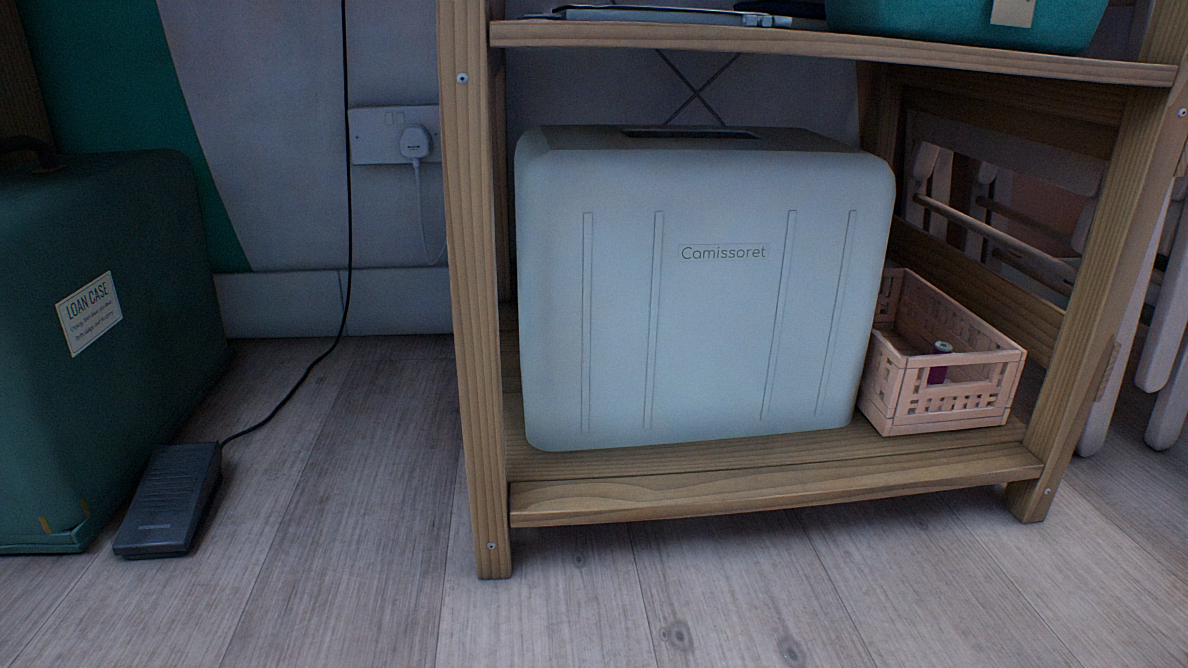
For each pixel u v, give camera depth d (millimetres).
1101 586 582
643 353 636
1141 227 530
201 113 931
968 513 692
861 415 733
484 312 499
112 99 905
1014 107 708
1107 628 536
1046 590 581
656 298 613
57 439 568
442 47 419
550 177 560
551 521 588
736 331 641
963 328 774
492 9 849
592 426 662
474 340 507
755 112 1023
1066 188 685
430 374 981
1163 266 937
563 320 610
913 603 577
